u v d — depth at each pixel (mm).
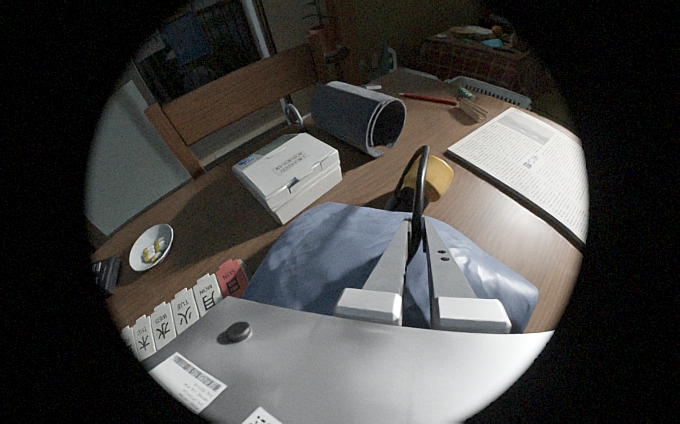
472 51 1467
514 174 279
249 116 2105
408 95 459
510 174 280
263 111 2119
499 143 322
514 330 123
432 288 79
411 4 1727
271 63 435
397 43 1899
